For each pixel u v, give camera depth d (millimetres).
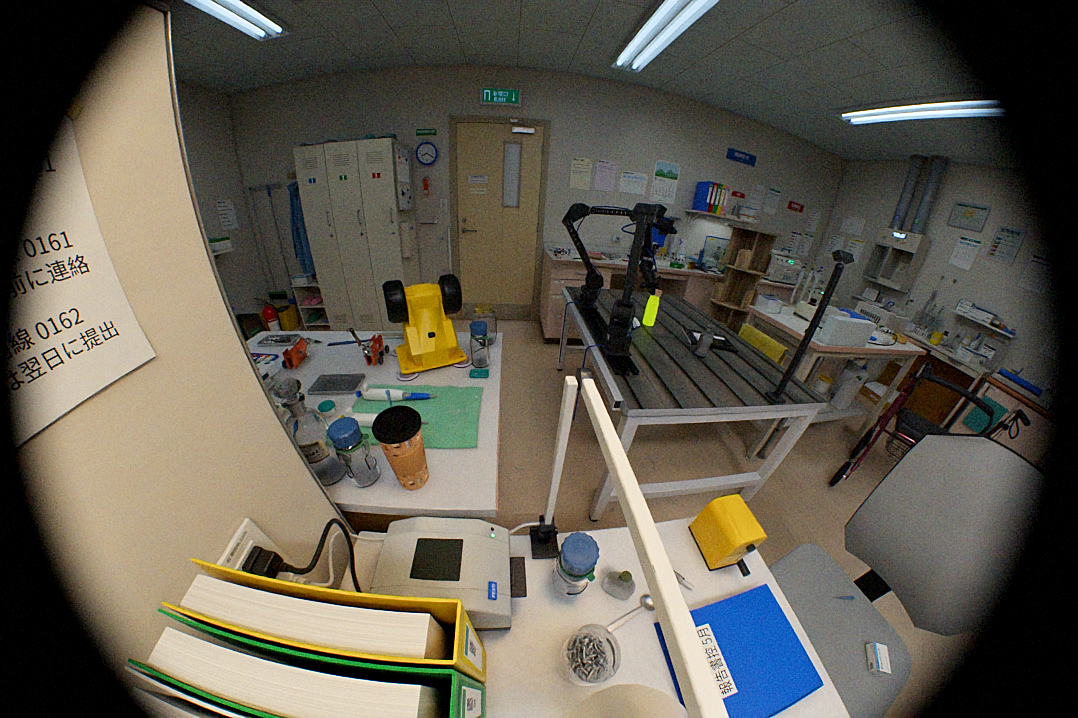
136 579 109
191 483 178
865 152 2012
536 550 453
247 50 1182
